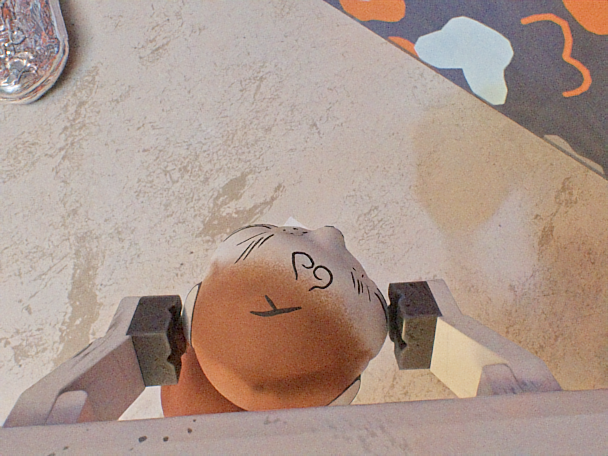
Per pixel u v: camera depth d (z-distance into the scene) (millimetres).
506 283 332
